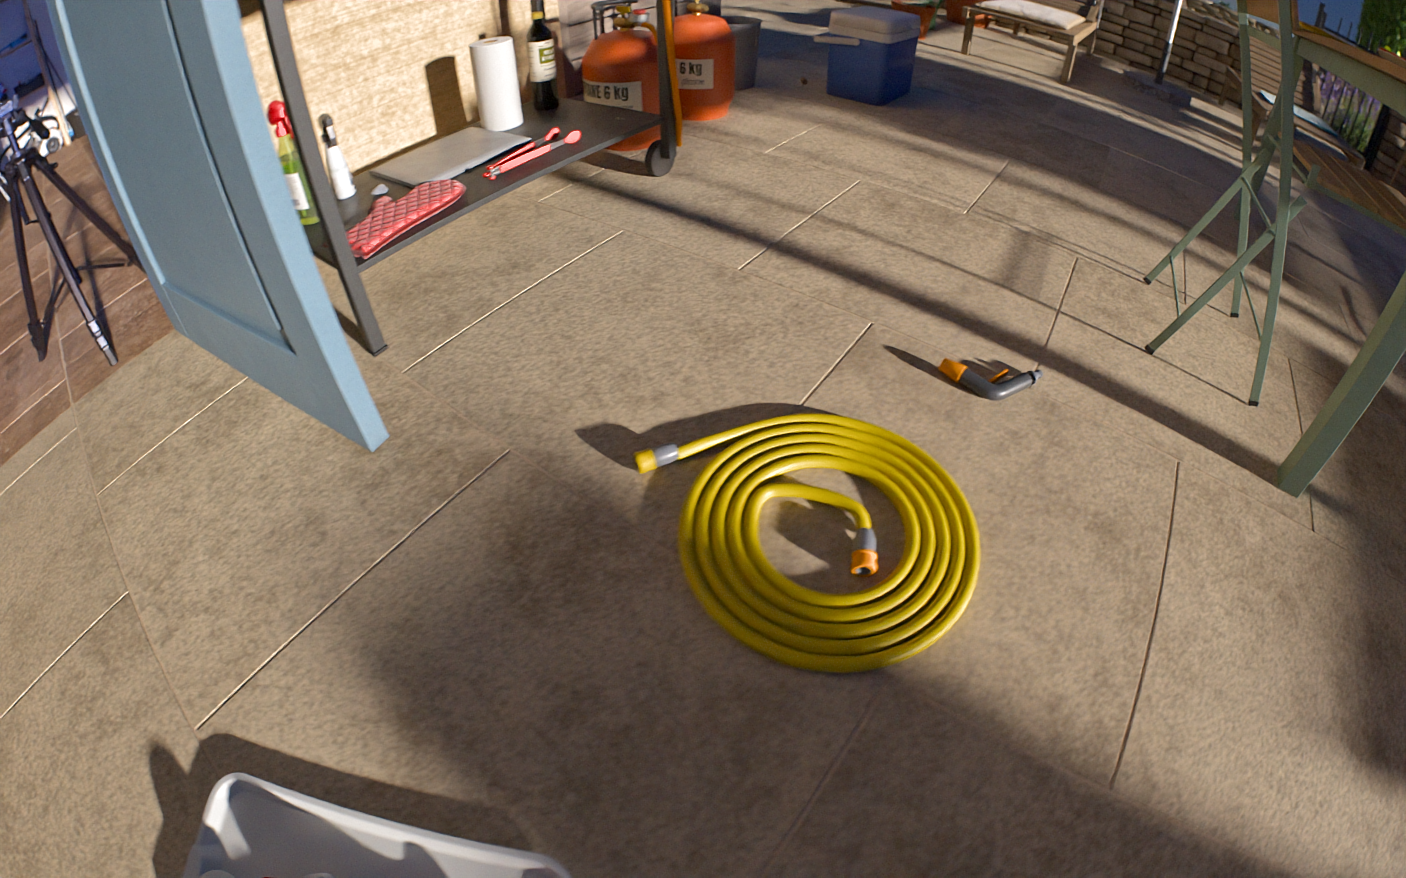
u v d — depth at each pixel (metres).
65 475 0.846
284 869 0.468
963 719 0.627
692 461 0.903
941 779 0.577
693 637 0.708
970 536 0.783
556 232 1.400
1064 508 0.833
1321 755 0.508
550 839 0.536
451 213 1.113
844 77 2.158
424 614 0.717
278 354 0.858
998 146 1.922
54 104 3.363
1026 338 1.123
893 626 0.700
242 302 0.826
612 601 0.741
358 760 0.576
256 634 0.673
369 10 1.248
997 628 0.704
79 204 1.043
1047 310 1.196
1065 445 0.922
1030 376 1.002
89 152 3.054
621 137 1.397
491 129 1.454
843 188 1.580
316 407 0.910
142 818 0.467
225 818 0.494
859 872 0.513
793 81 2.385
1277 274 0.828
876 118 2.049
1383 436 0.928
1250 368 1.082
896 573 0.746
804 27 3.417
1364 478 0.844
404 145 1.543
